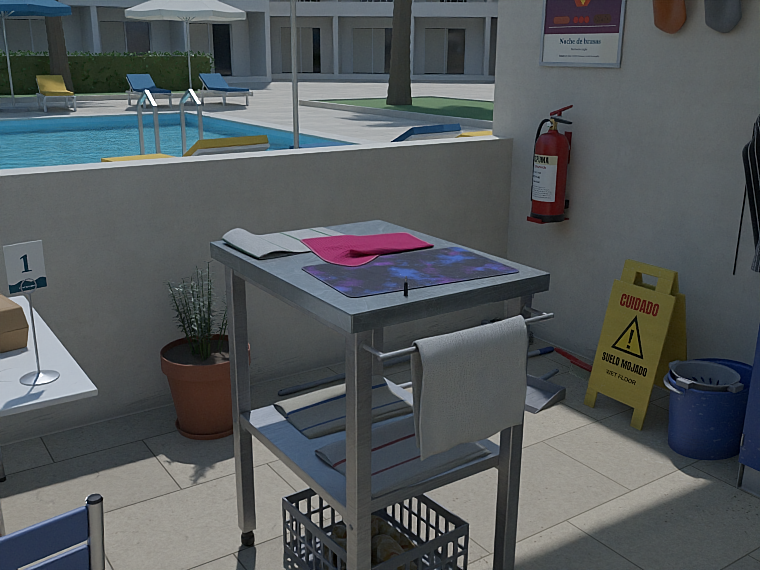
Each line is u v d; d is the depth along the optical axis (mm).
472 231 3783
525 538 2274
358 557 1659
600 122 3334
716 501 2468
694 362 2820
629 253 3315
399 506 2430
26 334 1662
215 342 2986
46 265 2718
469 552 2209
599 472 2634
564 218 3561
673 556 2197
